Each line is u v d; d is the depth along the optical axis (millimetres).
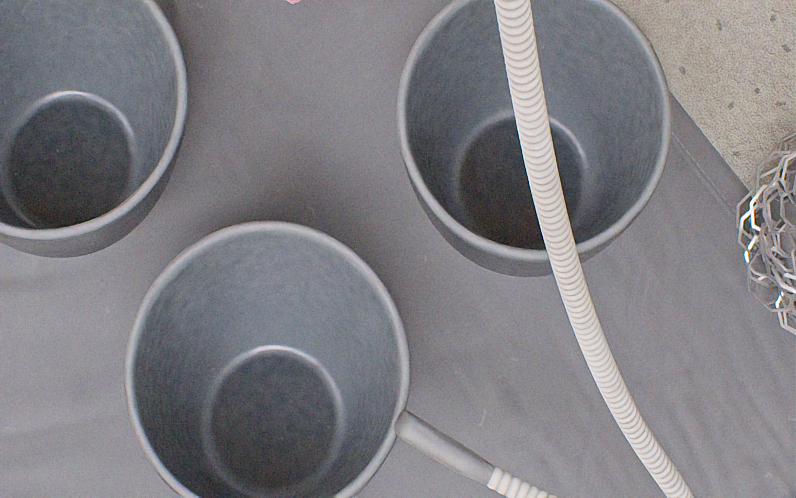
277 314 795
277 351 804
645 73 775
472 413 806
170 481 728
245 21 845
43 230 749
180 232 823
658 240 825
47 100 828
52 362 809
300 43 843
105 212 817
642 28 848
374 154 832
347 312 775
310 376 802
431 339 813
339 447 794
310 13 846
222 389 800
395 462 801
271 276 776
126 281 817
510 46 434
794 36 848
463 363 811
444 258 822
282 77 839
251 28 844
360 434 785
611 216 792
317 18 846
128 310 814
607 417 807
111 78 821
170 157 757
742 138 837
